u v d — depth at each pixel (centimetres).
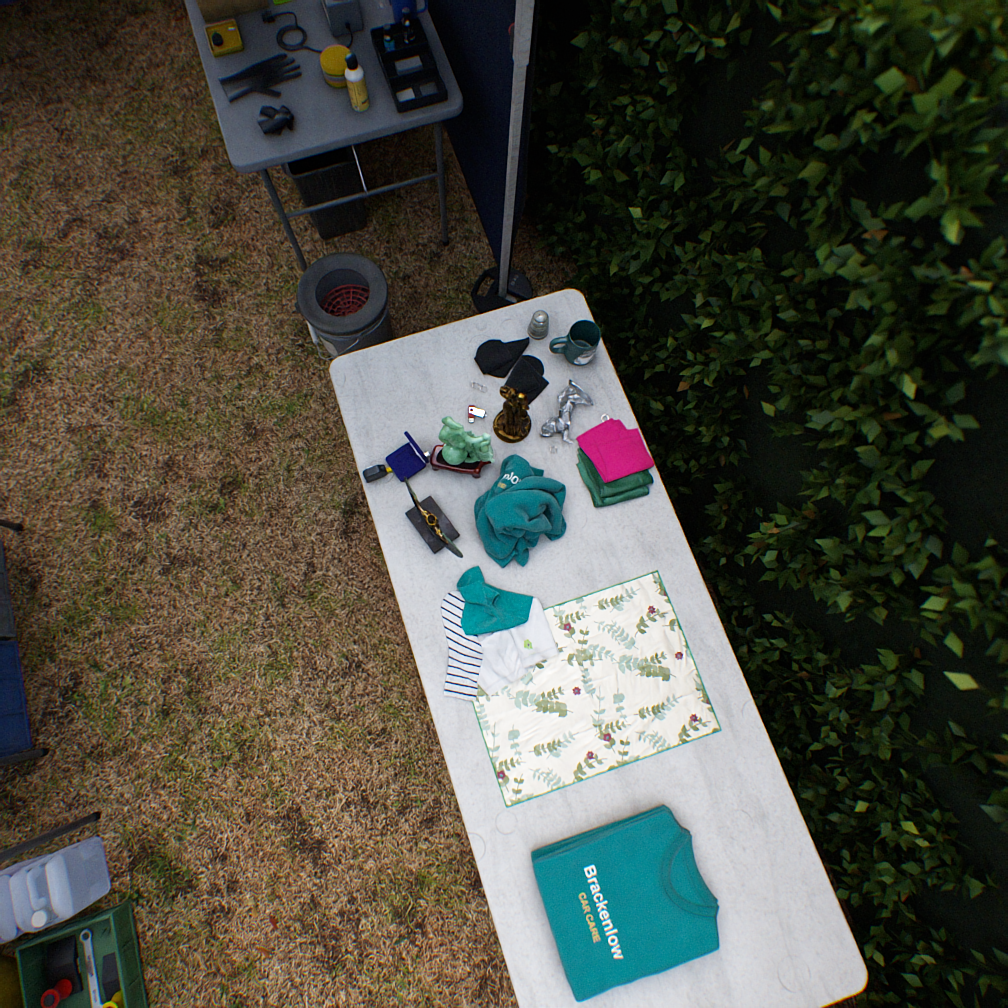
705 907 130.8
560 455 160.4
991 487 99.3
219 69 191.1
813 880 136.7
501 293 249.3
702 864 137.6
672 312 183.8
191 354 249.7
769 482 161.8
